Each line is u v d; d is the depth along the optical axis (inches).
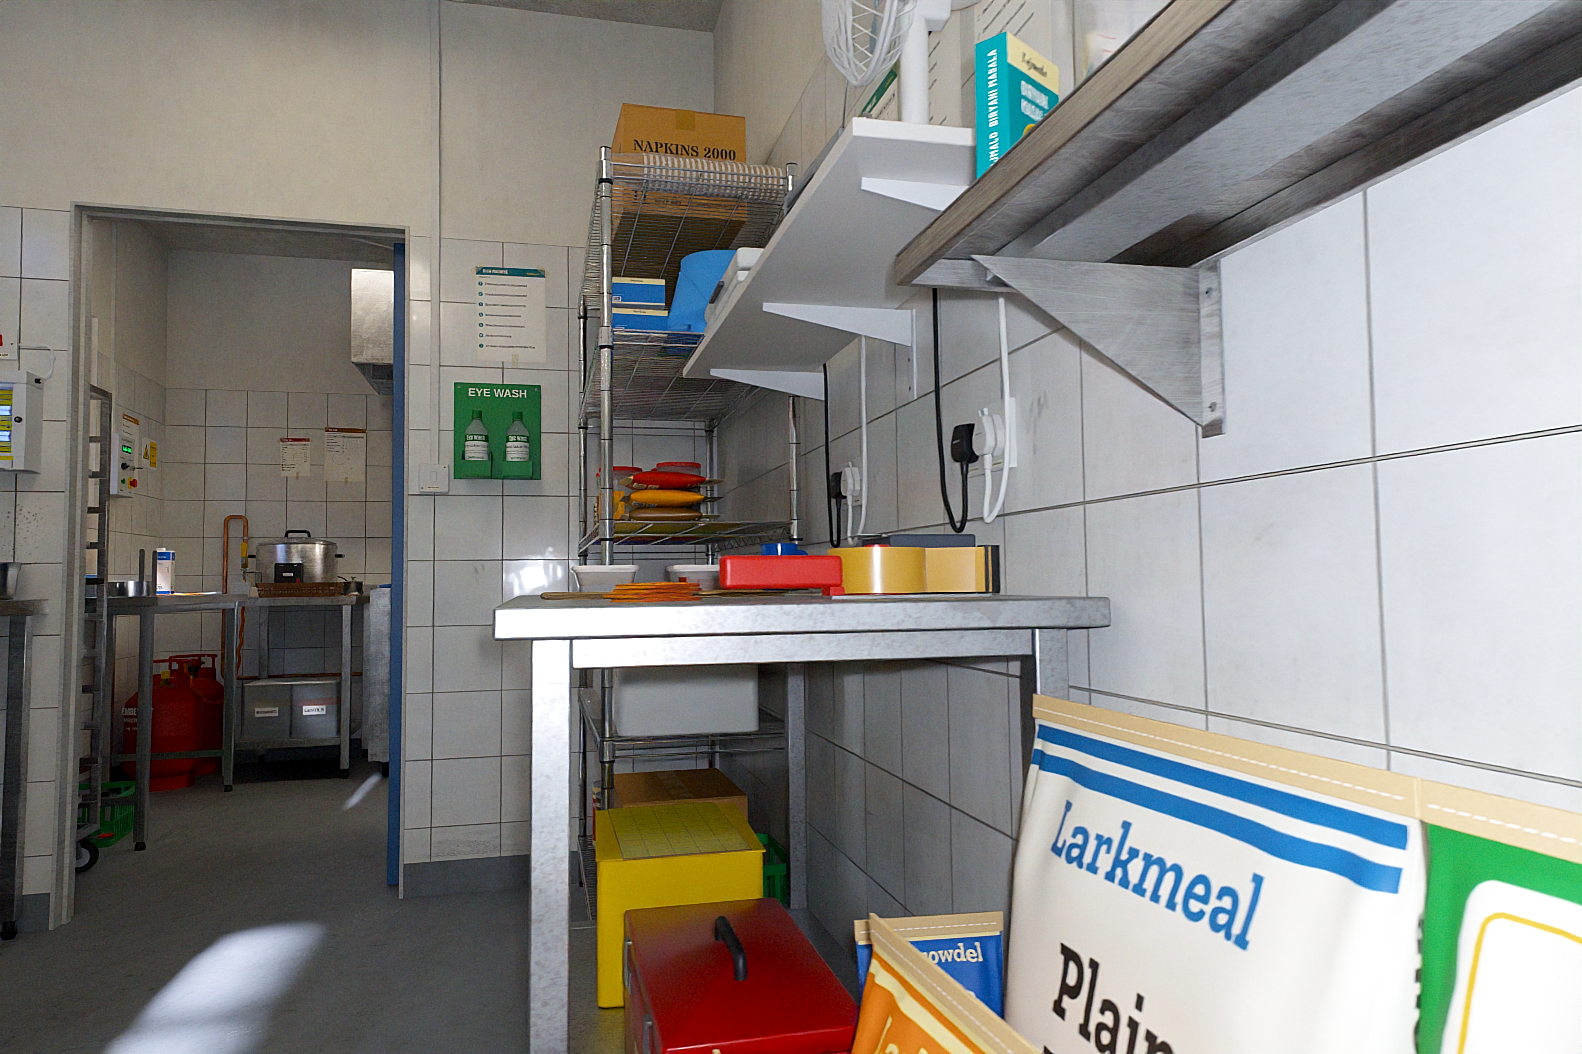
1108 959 30.55
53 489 117.82
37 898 115.28
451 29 130.86
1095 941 31.28
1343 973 22.85
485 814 126.46
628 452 132.95
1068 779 35.91
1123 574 41.64
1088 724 35.28
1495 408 25.73
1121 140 28.40
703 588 76.33
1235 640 35.03
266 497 226.82
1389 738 28.83
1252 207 33.51
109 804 148.85
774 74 103.15
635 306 89.27
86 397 121.40
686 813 76.42
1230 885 26.87
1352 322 30.13
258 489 226.54
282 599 199.67
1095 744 34.94
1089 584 44.18
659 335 88.95
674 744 132.22
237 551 224.90
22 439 113.75
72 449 118.92
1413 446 28.05
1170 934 28.29
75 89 120.73
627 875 64.57
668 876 65.02
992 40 32.57
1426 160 27.75
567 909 37.45
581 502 129.42
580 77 134.29
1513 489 25.26
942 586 44.89
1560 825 19.27
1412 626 28.08
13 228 118.43
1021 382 50.40
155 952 107.35
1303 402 31.99
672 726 87.35
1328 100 24.55
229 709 191.96
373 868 137.14
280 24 126.23
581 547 120.46
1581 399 23.69
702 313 90.56
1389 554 28.81
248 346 227.76
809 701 89.36
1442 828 21.76
